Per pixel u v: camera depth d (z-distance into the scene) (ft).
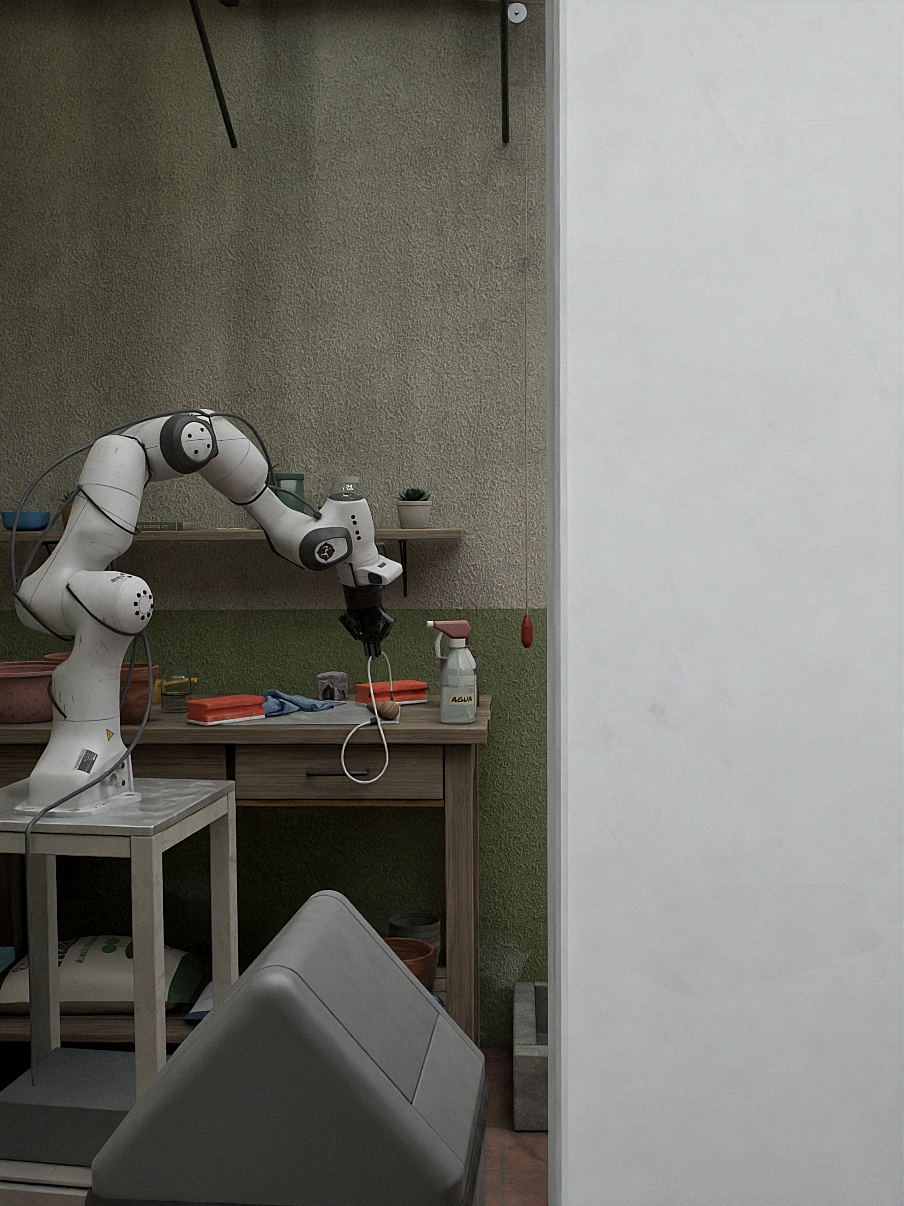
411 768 9.635
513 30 10.957
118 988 10.198
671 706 2.054
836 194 1.996
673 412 2.026
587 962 2.085
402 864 11.431
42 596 7.980
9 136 11.175
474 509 11.216
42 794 7.739
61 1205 7.662
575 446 2.035
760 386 2.019
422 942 10.232
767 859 2.063
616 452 2.033
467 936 9.703
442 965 11.473
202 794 8.239
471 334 11.125
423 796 9.645
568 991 2.089
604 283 2.018
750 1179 2.096
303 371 11.200
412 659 11.317
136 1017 7.502
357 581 9.512
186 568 11.345
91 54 11.105
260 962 5.054
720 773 2.058
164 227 11.171
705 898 2.071
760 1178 2.095
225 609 11.353
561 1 1.997
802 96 1.989
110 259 11.206
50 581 7.994
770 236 2.004
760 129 1.995
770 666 2.045
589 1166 2.105
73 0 11.083
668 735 2.057
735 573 2.038
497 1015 11.481
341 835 11.436
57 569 8.017
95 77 11.116
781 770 2.054
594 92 2.001
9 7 11.108
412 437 11.199
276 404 11.227
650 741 2.059
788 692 2.046
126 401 11.276
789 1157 2.092
